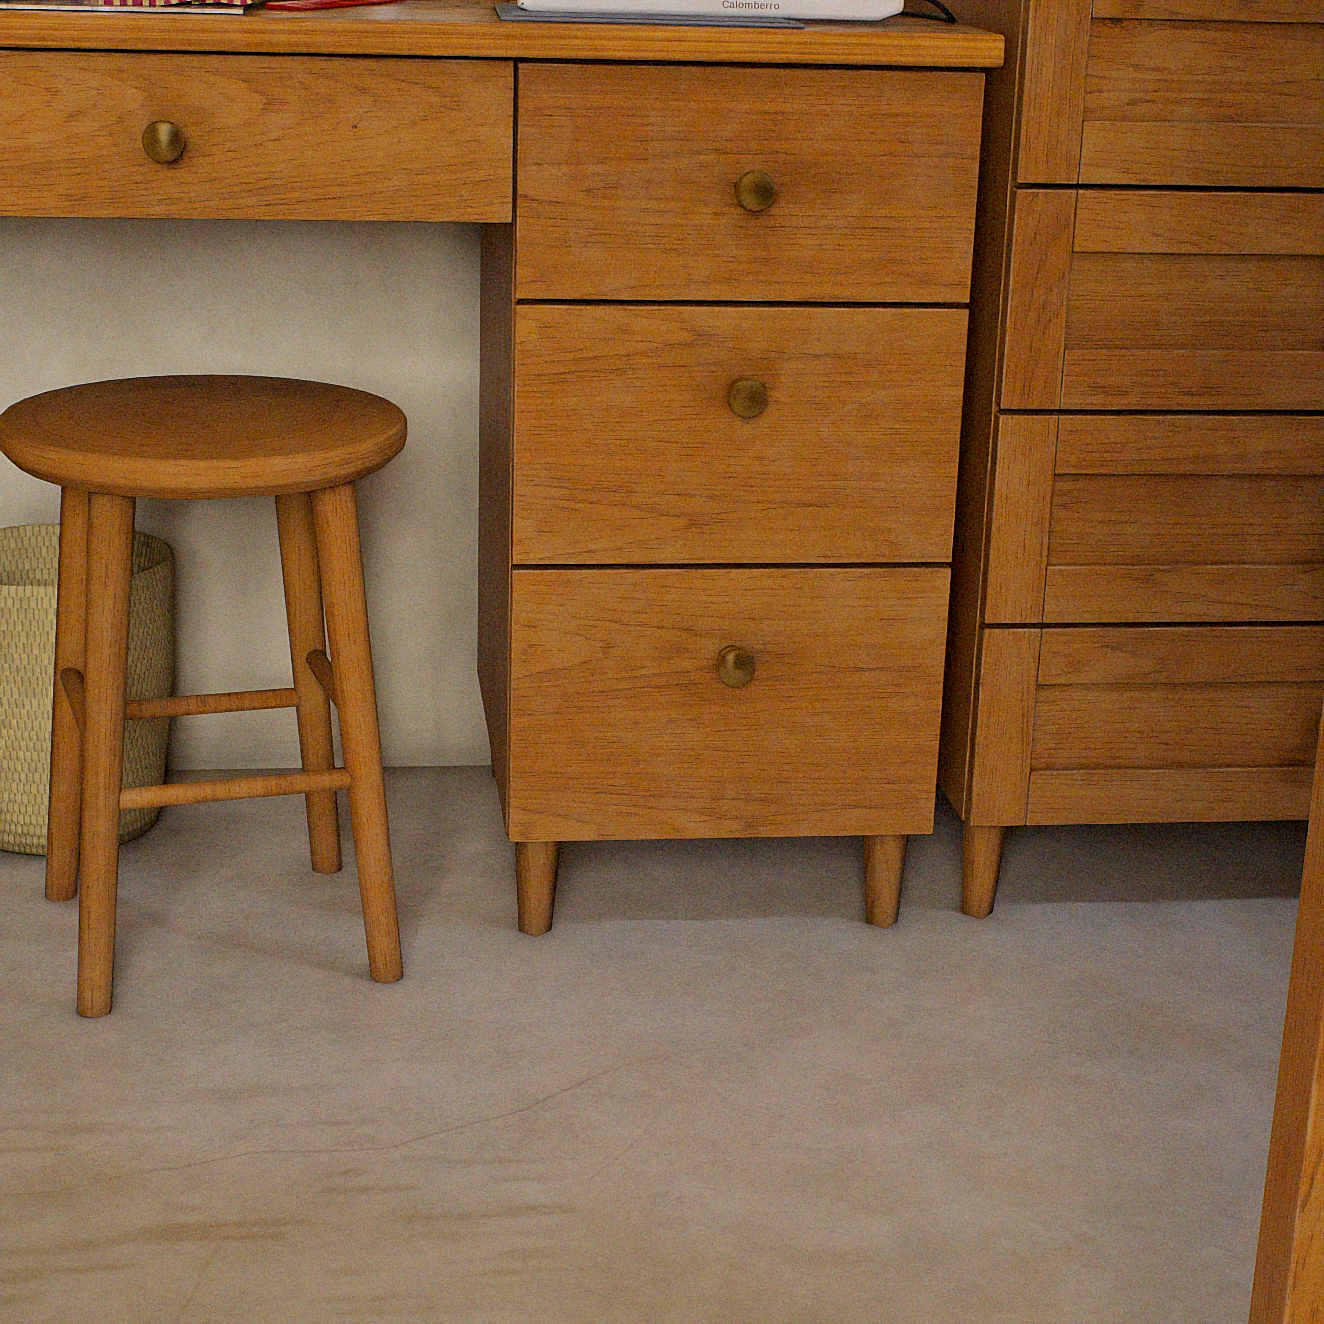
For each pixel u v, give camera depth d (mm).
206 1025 1942
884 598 2021
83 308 2320
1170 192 1961
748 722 2040
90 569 1875
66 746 2104
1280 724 2126
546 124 1869
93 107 1824
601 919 2158
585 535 1973
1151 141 1946
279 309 2343
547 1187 1723
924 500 1999
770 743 2049
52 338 2325
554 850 2104
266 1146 1765
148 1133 1777
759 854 2310
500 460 2087
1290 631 2092
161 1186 1708
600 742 2030
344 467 1873
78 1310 1561
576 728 2023
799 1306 1591
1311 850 1057
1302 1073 1069
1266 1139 1819
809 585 2010
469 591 2453
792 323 1940
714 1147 1783
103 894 1927
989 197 2022
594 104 1869
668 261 1913
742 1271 1628
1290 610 2086
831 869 2281
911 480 1993
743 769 2053
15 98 1815
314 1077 1866
